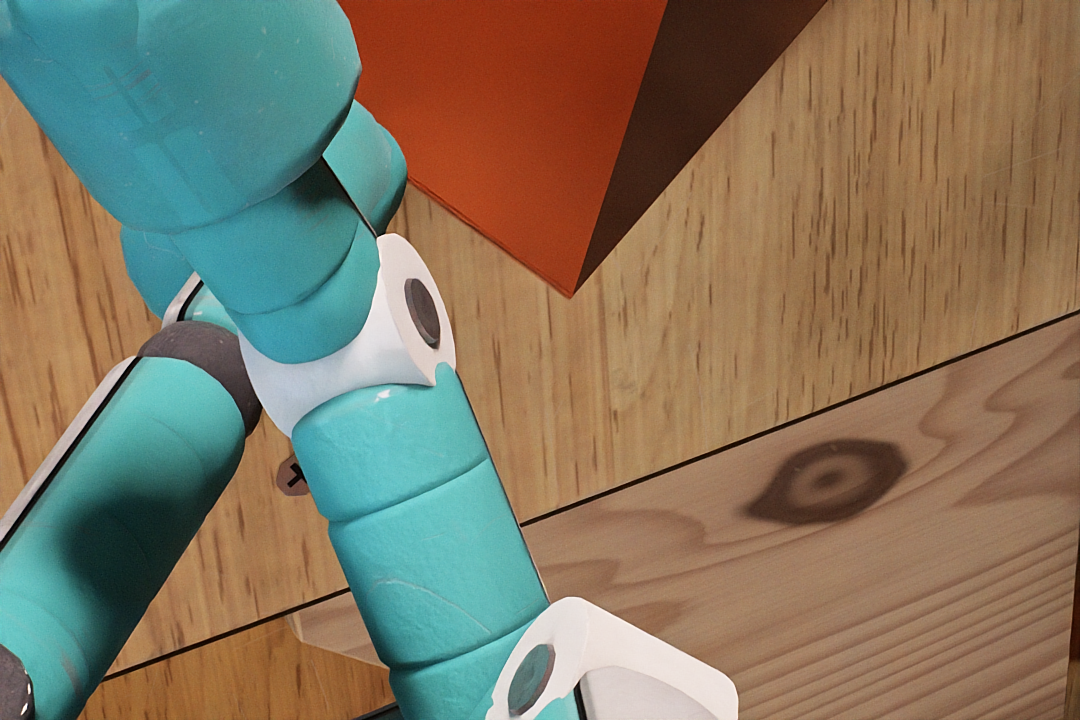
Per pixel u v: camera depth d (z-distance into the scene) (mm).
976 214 478
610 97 376
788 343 472
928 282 481
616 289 447
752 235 456
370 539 213
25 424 405
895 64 452
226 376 249
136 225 204
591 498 471
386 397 211
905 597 713
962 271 484
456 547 212
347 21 208
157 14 190
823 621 703
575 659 201
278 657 646
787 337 471
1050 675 762
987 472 704
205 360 249
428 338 215
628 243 444
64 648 219
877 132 457
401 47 364
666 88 382
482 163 384
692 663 208
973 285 487
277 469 433
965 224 478
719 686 207
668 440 470
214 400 245
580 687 199
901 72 453
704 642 685
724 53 389
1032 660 754
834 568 694
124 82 192
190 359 249
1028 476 713
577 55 368
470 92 372
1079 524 734
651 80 376
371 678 664
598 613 205
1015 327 498
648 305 452
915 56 453
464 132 379
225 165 198
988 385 687
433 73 368
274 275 204
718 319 461
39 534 226
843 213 463
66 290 397
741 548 674
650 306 453
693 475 653
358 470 212
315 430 212
